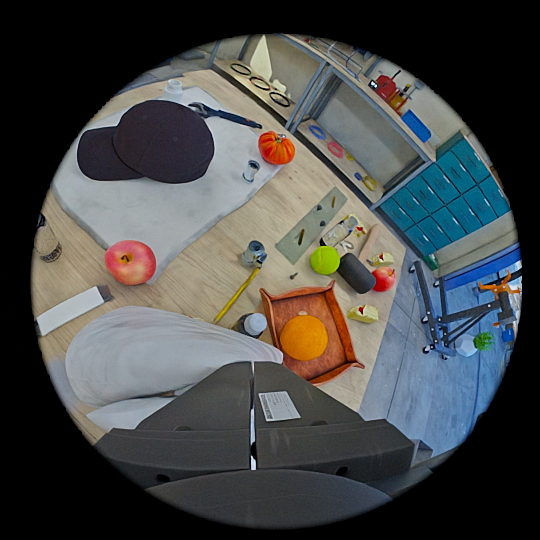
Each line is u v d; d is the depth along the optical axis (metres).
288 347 0.359
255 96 2.426
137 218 0.371
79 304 0.281
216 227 0.441
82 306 0.282
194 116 0.368
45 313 0.252
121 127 0.325
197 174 0.441
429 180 2.033
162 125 0.336
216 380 0.093
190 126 0.363
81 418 0.233
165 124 0.338
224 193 0.479
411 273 2.457
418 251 2.643
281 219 0.533
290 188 0.594
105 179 0.363
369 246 0.609
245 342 0.191
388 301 0.607
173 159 0.378
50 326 0.251
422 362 1.974
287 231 0.527
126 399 0.164
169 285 0.357
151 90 0.507
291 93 2.451
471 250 2.519
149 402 0.139
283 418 0.064
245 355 0.134
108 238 0.335
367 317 0.501
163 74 1.884
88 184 0.348
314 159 0.713
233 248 0.440
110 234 0.339
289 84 2.384
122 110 0.438
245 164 0.548
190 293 0.369
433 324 2.052
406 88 1.589
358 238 0.652
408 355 1.911
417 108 1.899
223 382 0.091
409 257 2.575
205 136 0.393
